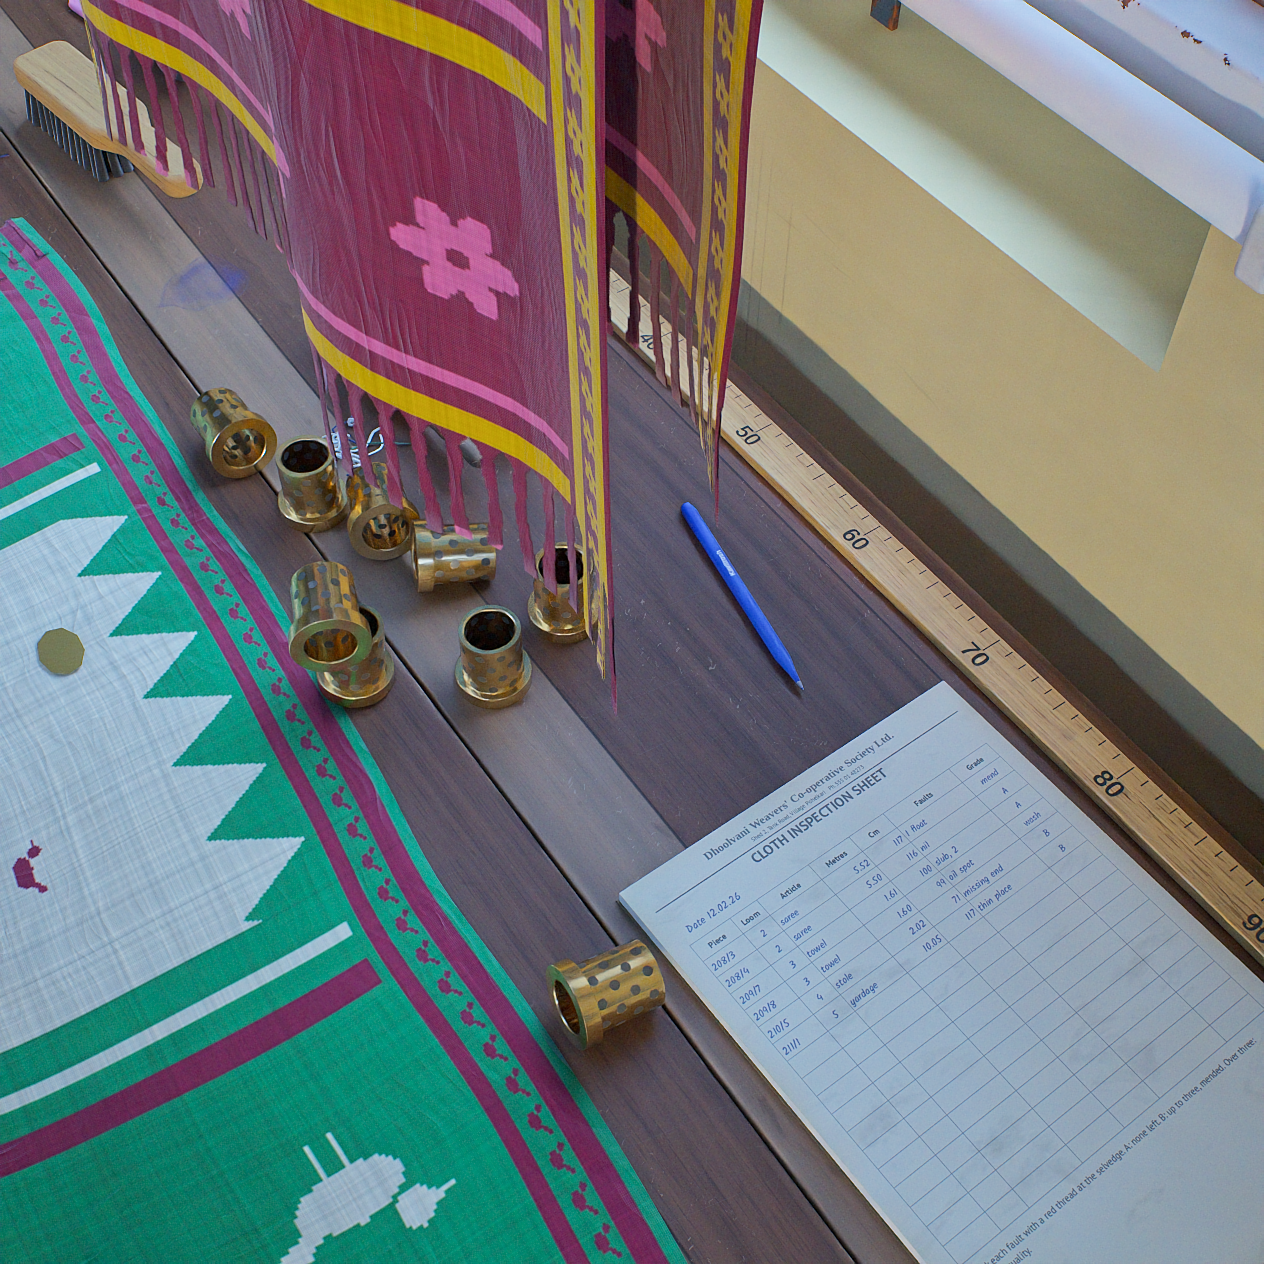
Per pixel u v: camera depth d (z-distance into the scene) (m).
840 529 0.927
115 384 1.003
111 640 0.884
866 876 0.792
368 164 0.555
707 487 0.957
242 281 1.063
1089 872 0.795
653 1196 0.705
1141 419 0.812
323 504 0.923
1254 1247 0.687
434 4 0.488
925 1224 0.691
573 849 0.809
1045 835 0.807
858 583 0.914
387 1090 0.732
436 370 0.614
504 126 0.502
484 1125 0.723
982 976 0.761
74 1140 0.717
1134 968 0.764
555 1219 0.698
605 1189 0.706
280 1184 0.707
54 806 0.821
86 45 1.222
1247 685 0.836
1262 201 0.551
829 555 0.926
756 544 0.931
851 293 0.973
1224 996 0.756
